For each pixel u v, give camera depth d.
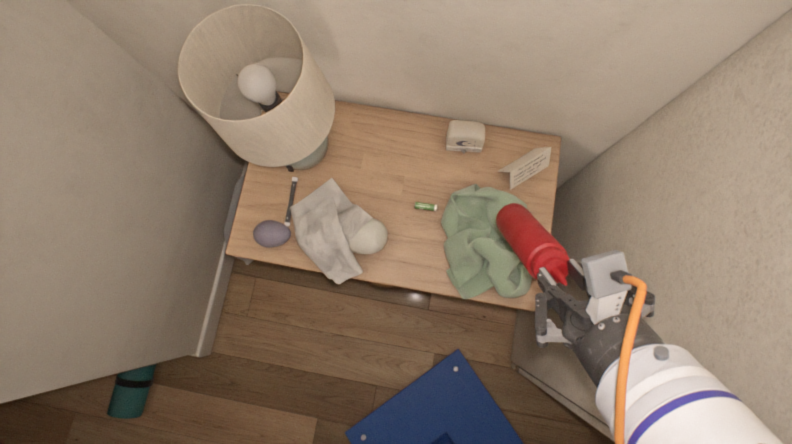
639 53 0.681
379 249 0.933
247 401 1.663
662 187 0.772
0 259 0.802
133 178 1.119
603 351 0.406
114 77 0.998
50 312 0.932
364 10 0.705
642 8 0.587
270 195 1.018
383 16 0.712
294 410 1.651
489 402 1.624
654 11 0.588
